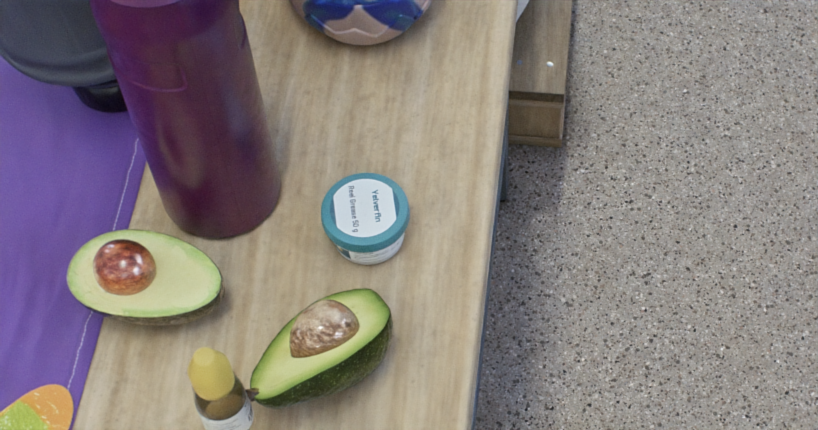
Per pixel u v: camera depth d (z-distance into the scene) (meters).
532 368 1.849
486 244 0.936
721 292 1.913
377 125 0.982
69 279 0.878
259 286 0.915
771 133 2.050
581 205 1.979
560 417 1.814
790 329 1.887
